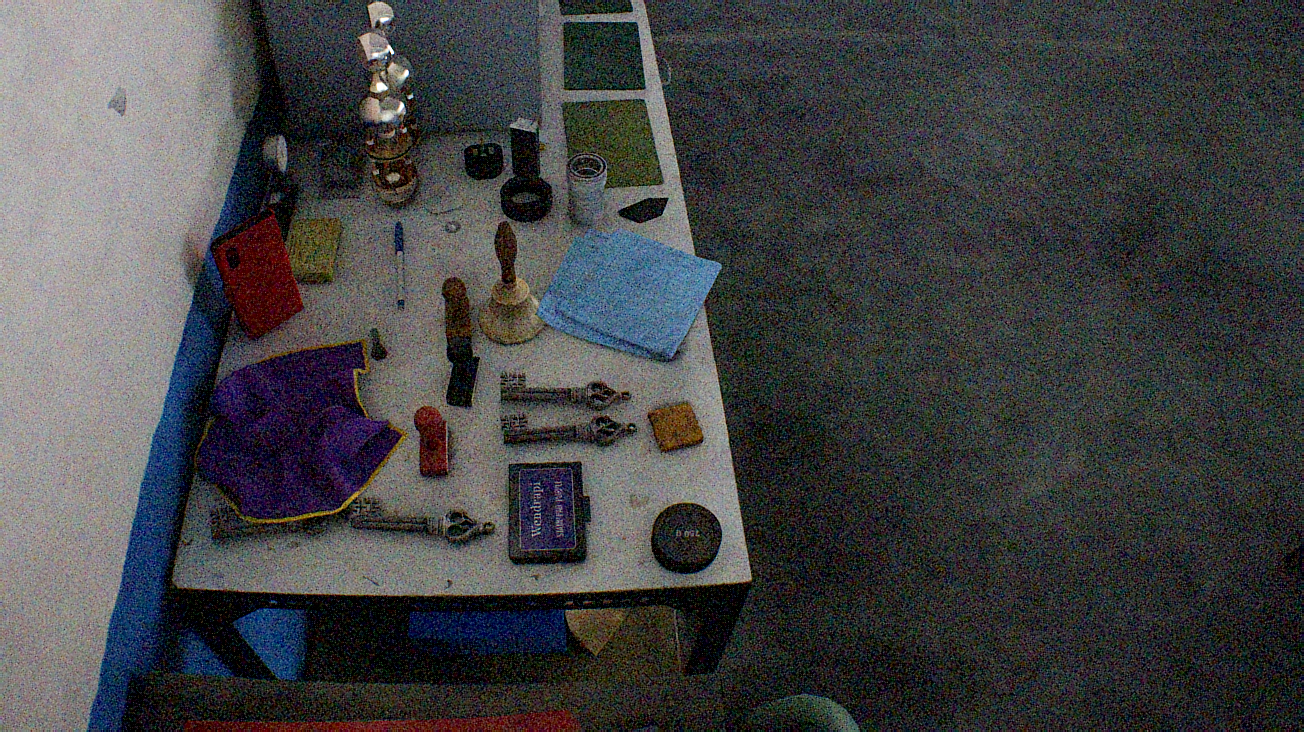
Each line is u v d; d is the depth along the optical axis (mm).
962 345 2062
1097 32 3075
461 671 1344
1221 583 1559
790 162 2544
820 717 687
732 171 2519
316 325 1116
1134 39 3050
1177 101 2771
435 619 1346
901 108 2723
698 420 1010
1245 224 2330
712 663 1041
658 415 1004
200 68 1056
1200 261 2228
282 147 1216
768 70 2866
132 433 828
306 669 1353
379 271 1181
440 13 1227
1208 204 2395
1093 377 1971
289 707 739
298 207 1270
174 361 949
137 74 874
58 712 615
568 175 1190
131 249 853
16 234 639
